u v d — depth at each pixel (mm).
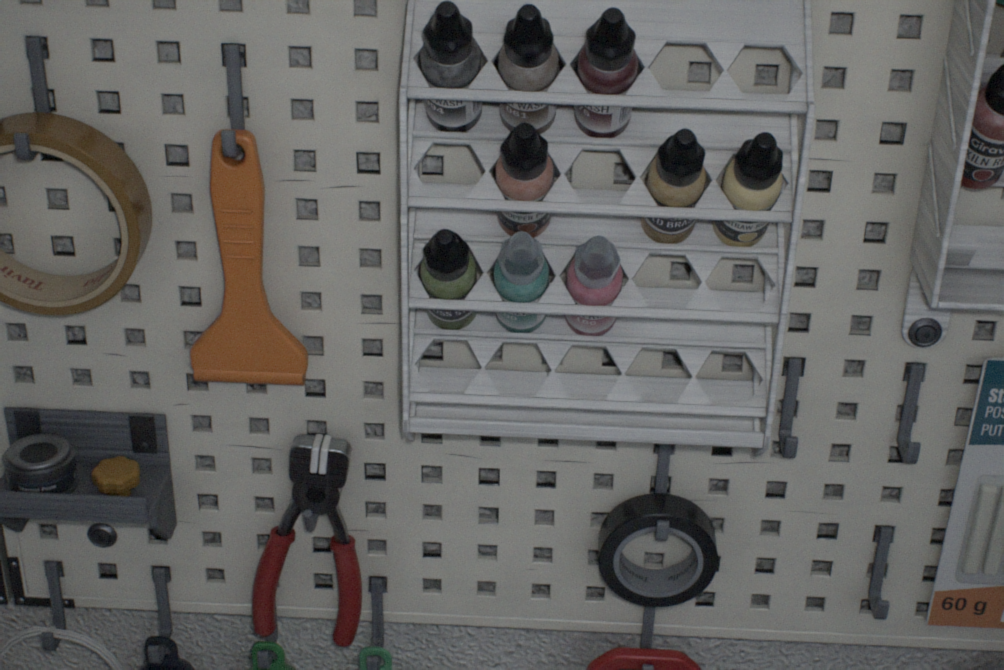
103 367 762
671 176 630
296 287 734
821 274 718
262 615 811
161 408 773
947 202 647
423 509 825
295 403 768
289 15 666
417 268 717
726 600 819
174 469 792
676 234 673
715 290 719
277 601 833
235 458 786
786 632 828
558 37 634
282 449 782
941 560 789
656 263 719
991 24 655
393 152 696
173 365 760
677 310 672
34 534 817
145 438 777
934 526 788
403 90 620
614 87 619
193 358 740
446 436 774
